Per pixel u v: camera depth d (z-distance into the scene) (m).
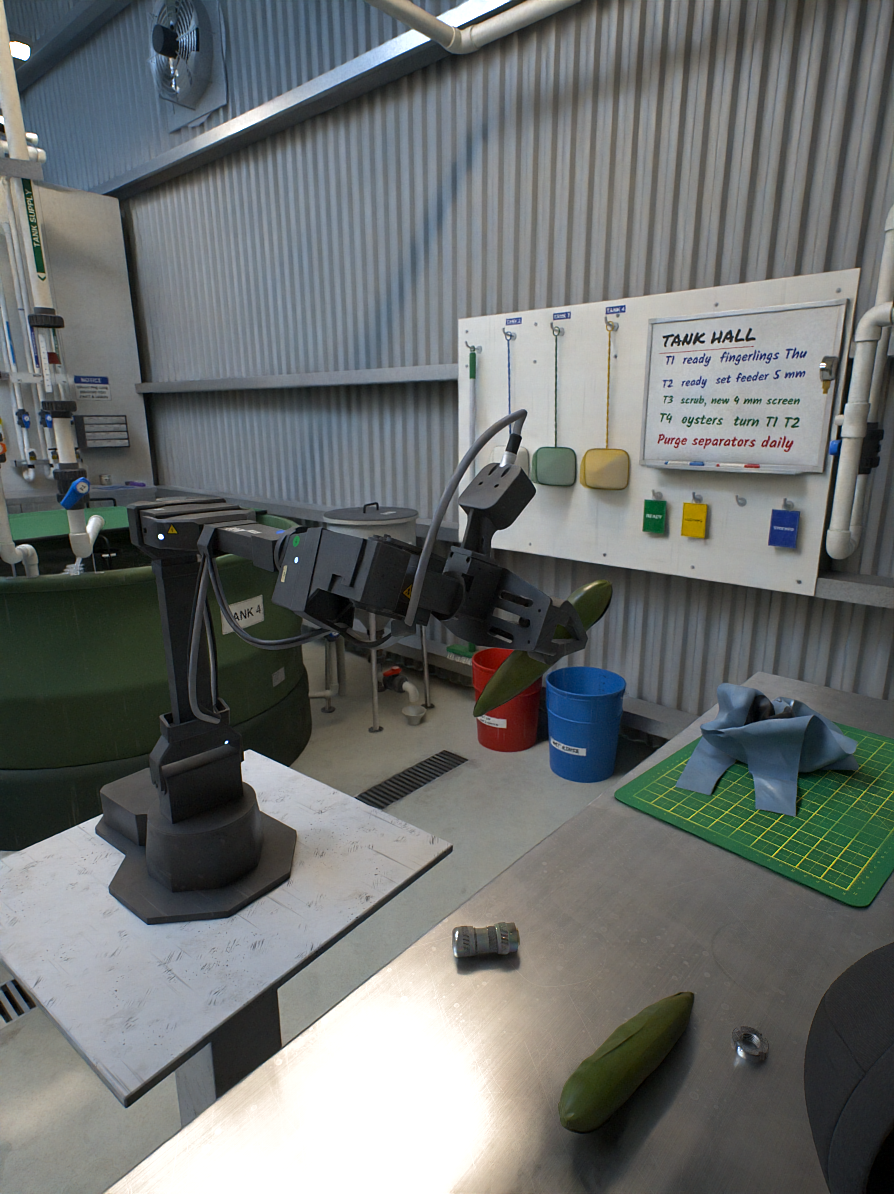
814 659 2.504
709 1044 0.563
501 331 2.888
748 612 2.601
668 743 1.065
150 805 0.892
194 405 4.923
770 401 2.248
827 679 2.474
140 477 5.233
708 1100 0.519
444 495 0.466
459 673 3.711
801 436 2.208
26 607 2.129
